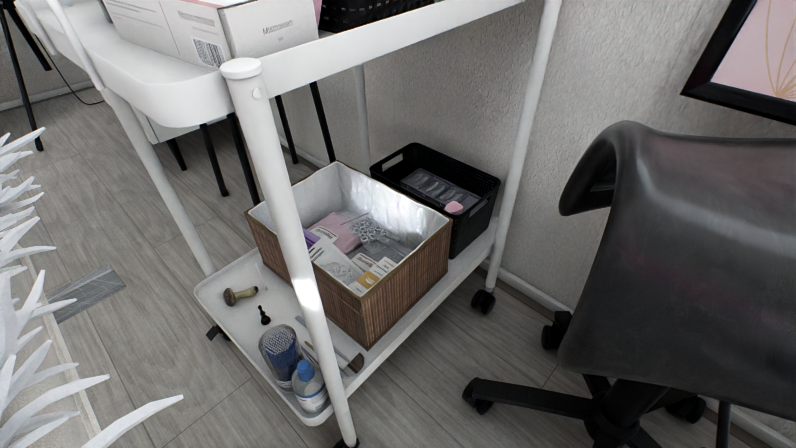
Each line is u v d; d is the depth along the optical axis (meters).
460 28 0.696
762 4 0.351
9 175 0.161
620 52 0.538
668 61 0.505
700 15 0.461
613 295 0.294
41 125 1.639
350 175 0.777
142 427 0.711
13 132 1.596
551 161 0.701
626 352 0.302
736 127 0.489
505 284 0.940
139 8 0.278
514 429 0.695
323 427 0.704
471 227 0.742
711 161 0.304
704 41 0.470
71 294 0.303
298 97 1.230
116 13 0.306
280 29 0.258
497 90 0.707
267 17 0.246
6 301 0.079
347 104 1.060
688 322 0.275
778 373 0.258
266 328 0.651
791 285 0.251
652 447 0.562
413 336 0.841
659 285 0.279
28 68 1.763
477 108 0.758
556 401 0.618
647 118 0.556
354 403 0.736
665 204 0.280
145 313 0.902
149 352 0.826
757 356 0.261
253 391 0.757
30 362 0.078
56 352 0.142
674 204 0.279
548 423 0.701
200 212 1.178
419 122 0.894
